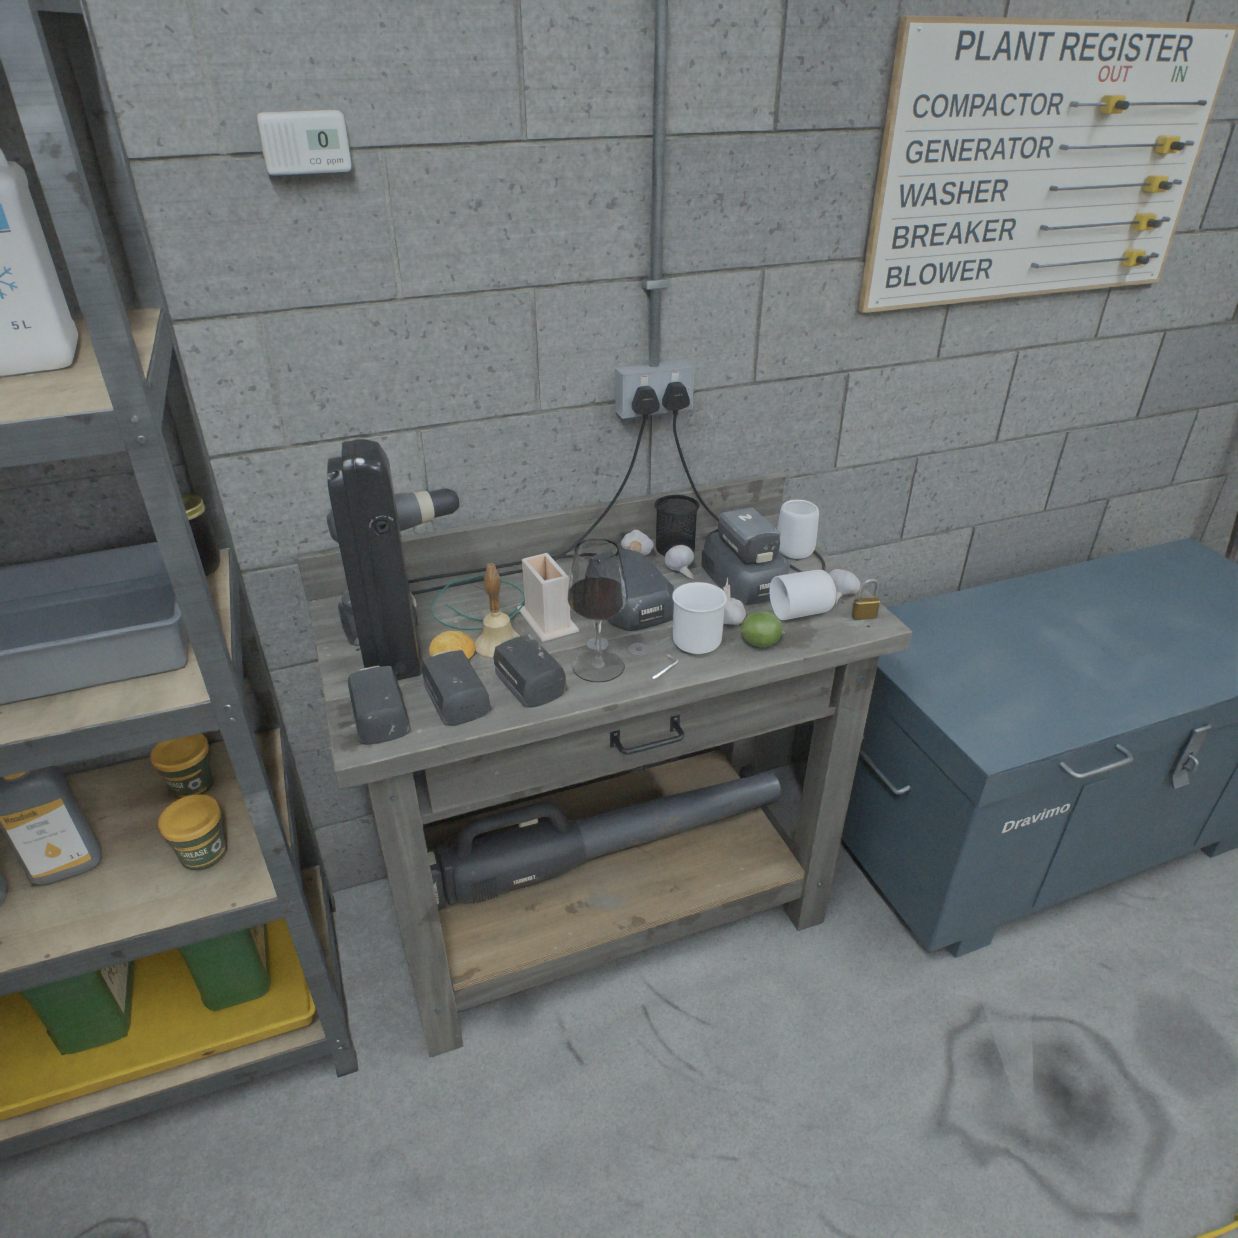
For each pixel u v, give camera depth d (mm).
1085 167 1767
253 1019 1705
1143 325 2081
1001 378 2009
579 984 1920
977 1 1530
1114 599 2058
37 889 1450
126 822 1573
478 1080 1743
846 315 1775
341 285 1411
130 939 1374
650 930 1834
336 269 1396
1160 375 2190
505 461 1678
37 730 1152
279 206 1321
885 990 1909
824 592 1558
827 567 1746
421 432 1588
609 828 1903
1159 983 1919
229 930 1438
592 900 1862
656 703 1431
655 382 1657
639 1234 1520
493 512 1727
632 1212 1548
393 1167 1608
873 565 2182
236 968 1670
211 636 1150
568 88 1376
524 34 1315
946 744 1675
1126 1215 1540
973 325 1902
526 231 1469
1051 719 1704
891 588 2250
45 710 1186
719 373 1743
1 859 1501
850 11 1464
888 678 1814
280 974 1787
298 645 1727
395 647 1405
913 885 1891
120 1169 1598
